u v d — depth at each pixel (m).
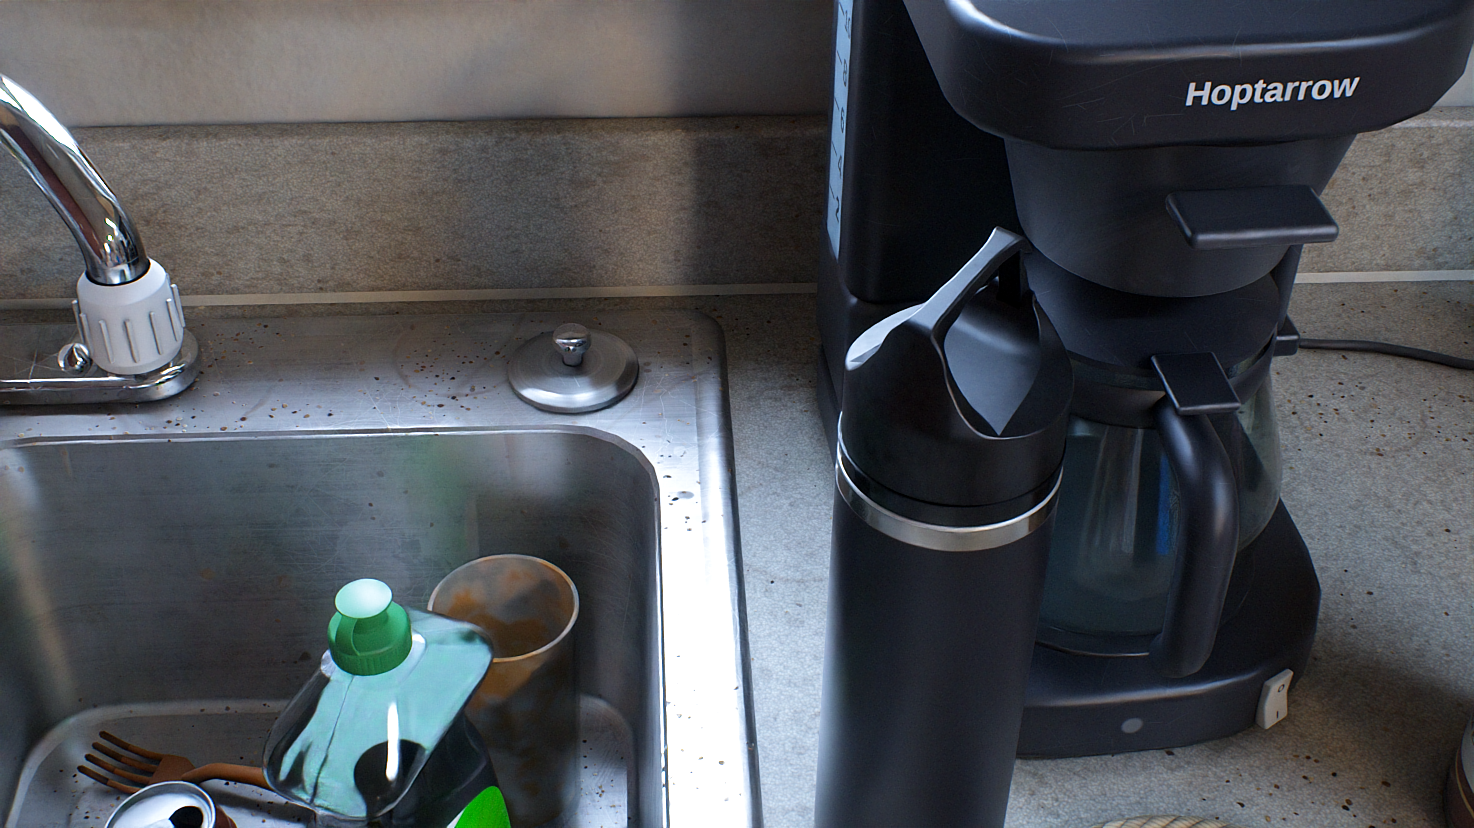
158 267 0.714
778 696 0.766
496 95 0.939
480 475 0.915
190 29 0.907
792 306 0.988
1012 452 0.541
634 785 0.954
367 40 0.916
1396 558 0.837
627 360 0.933
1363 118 0.571
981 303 0.576
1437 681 0.777
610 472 0.908
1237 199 0.583
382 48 0.919
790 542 0.841
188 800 0.896
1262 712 0.735
